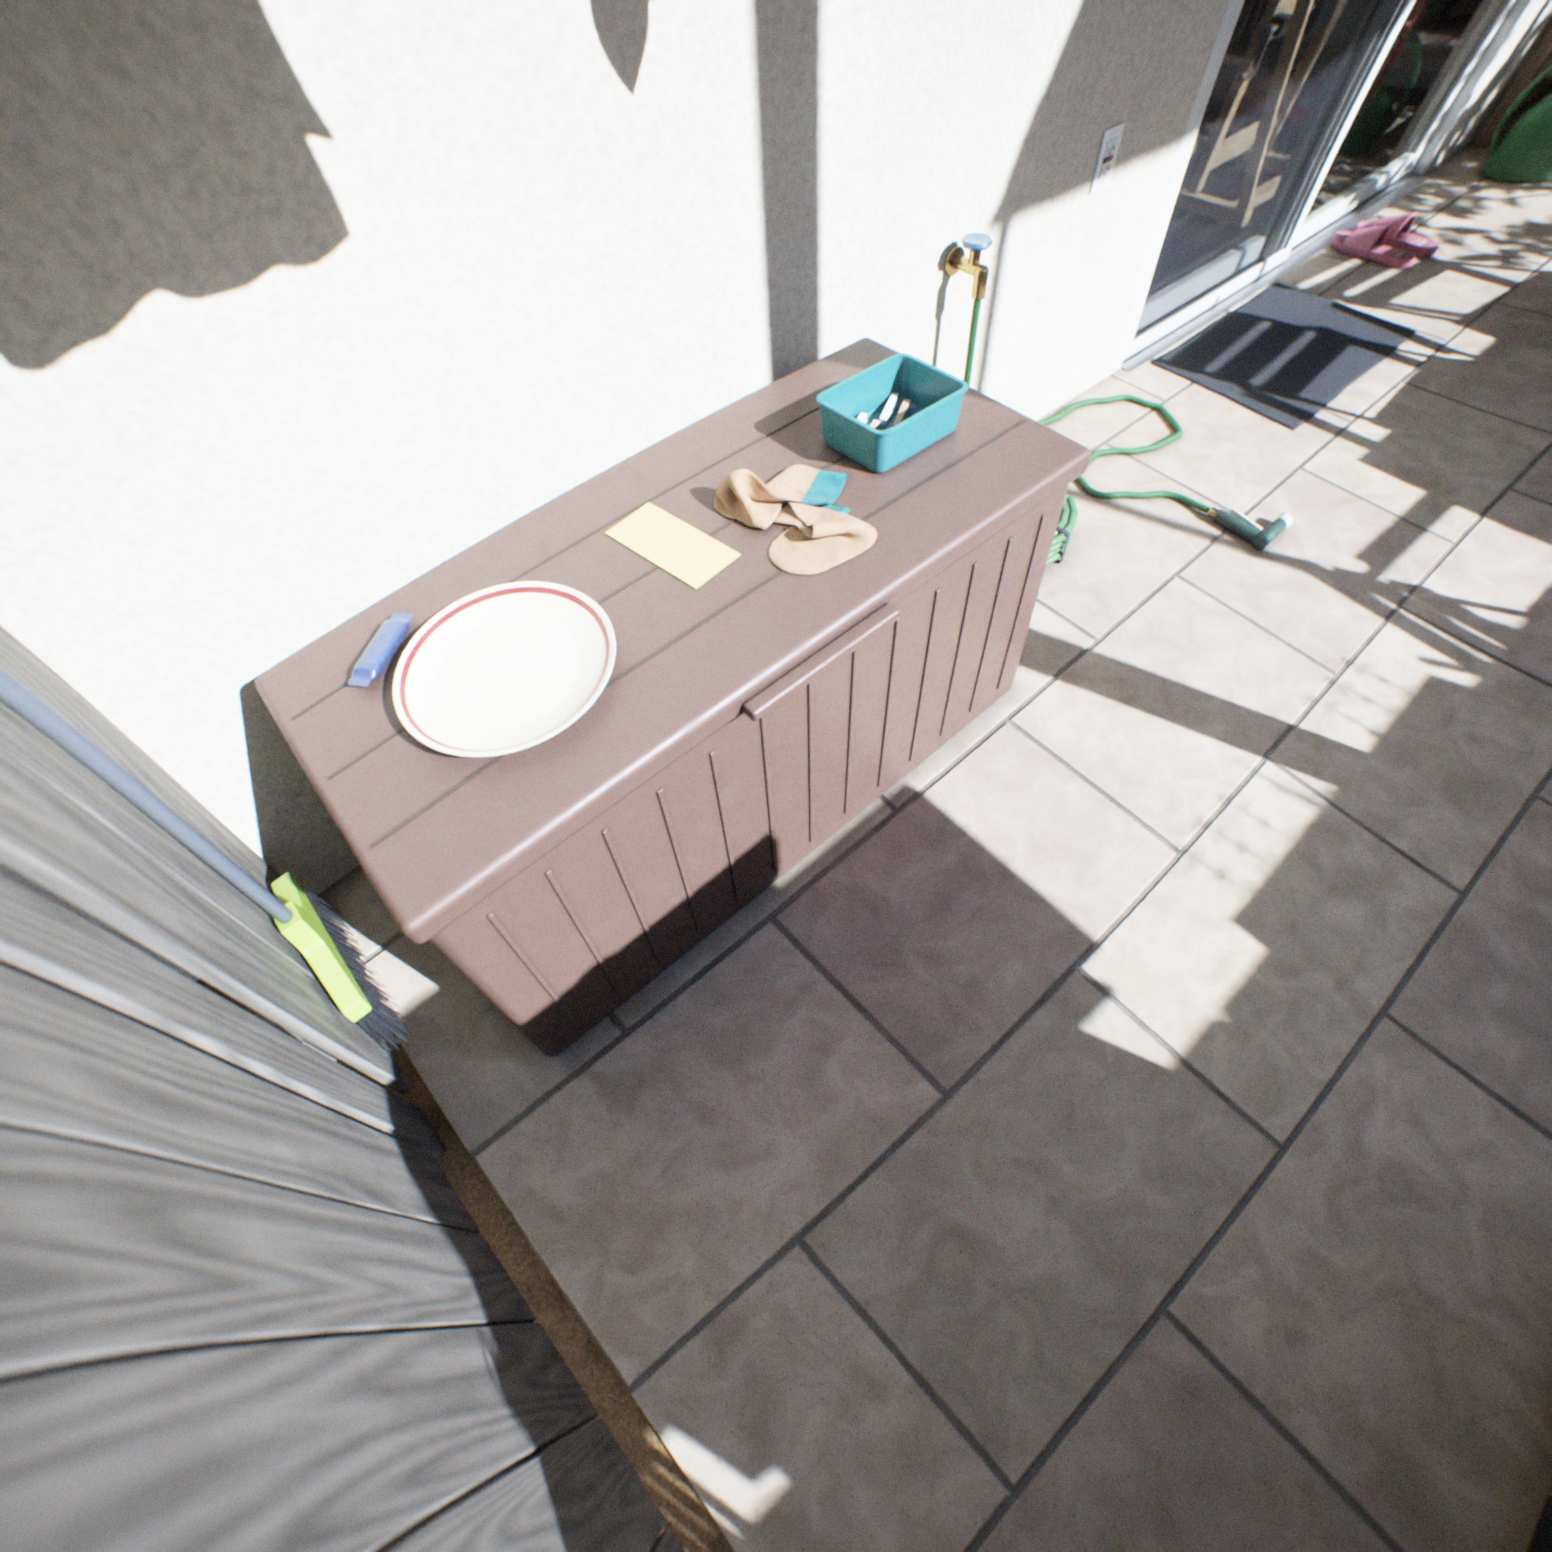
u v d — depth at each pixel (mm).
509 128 877
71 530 835
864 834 1452
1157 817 1431
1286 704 1548
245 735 1149
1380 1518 895
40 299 711
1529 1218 1044
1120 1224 1078
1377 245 2538
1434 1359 967
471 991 1333
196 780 1135
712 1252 1097
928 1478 935
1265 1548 884
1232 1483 914
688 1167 1164
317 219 812
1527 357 2165
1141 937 1311
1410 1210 1056
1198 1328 1001
